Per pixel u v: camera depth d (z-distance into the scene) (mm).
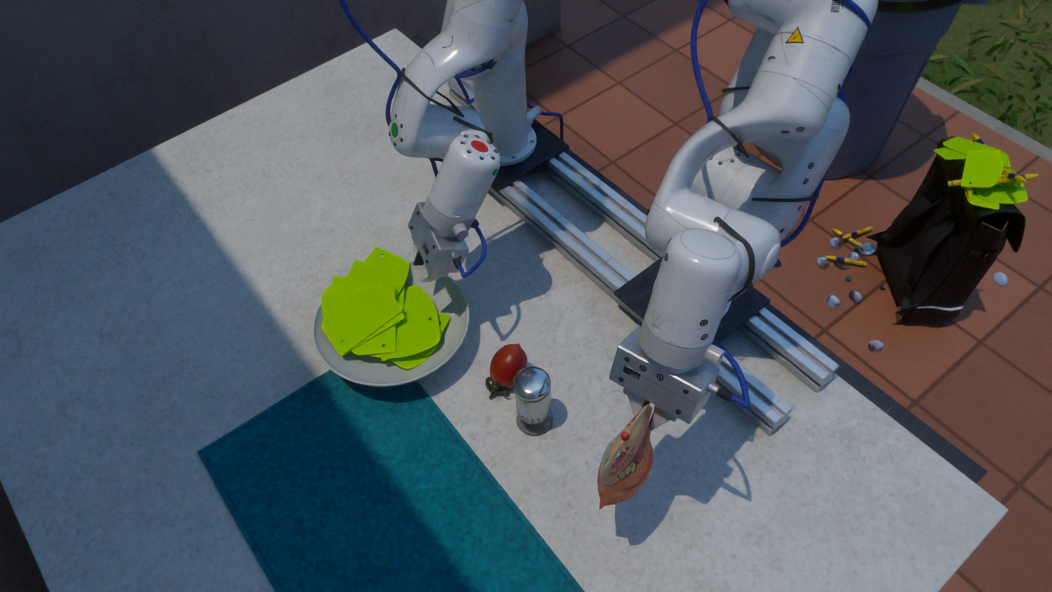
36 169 2115
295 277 1363
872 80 2193
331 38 2443
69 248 1424
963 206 1916
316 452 1157
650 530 1073
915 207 2083
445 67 1002
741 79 955
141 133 2242
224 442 1173
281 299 1336
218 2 2141
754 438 1149
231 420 1199
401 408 1196
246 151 1562
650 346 798
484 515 1090
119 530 1101
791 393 1191
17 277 1387
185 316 1321
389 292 1256
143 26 2054
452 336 1236
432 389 1219
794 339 1202
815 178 945
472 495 1108
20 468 1164
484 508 1096
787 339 1210
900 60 2143
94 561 1076
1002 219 1969
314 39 2407
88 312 1334
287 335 1290
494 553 1058
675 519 1081
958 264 1970
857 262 2315
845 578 1025
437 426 1175
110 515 1115
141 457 1167
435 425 1177
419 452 1151
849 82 2208
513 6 983
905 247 2196
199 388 1236
